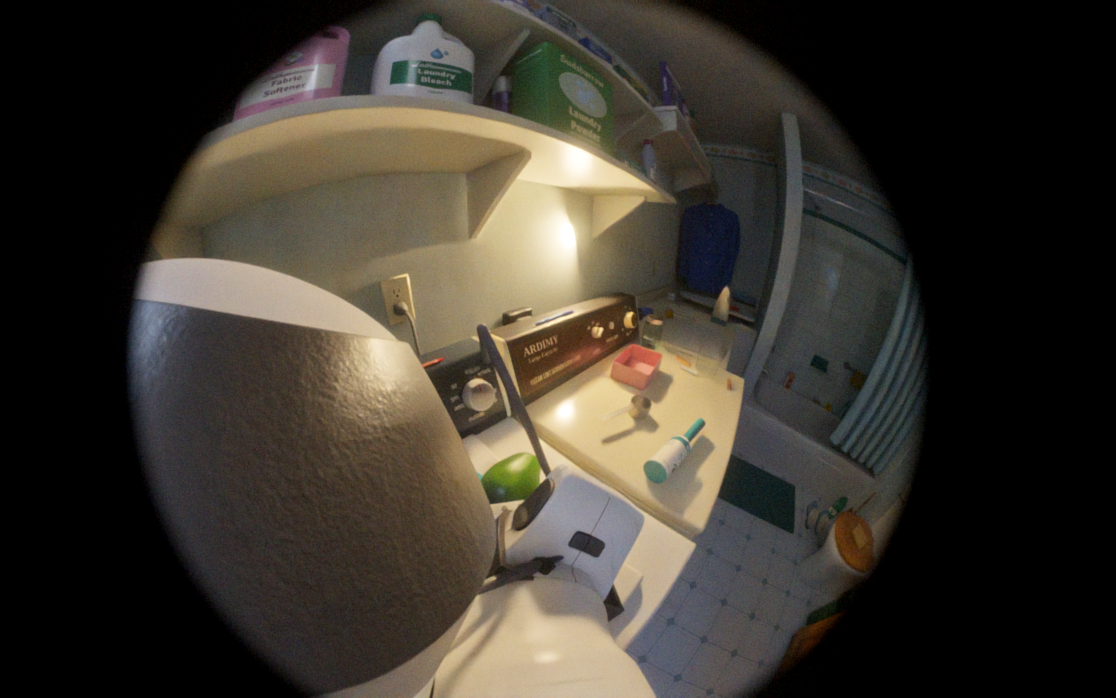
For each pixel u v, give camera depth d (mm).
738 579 659
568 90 273
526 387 614
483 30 153
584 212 803
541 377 644
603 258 1000
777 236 946
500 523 108
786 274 840
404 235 455
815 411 1195
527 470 246
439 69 144
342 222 348
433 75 147
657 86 649
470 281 627
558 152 342
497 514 170
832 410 1073
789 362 1392
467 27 136
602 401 640
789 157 473
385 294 481
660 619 622
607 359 836
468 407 513
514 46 199
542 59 210
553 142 293
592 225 858
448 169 416
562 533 100
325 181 272
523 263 722
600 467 462
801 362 1292
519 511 117
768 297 1060
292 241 290
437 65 138
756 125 582
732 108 554
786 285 864
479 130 237
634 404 614
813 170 561
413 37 86
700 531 311
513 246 670
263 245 246
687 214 1447
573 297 961
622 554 104
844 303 810
